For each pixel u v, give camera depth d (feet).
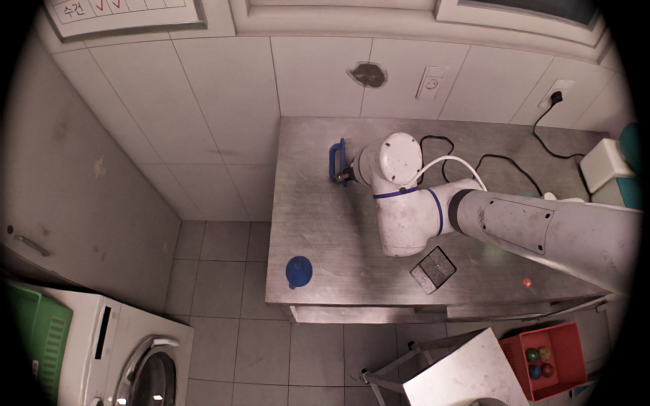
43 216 2.615
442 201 1.999
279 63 2.884
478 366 2.565
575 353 4.368
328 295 2.608
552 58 2.656
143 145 3.996
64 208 2.915
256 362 4.970
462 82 3.013
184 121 3.594
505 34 2.573
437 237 2.847
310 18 2.555
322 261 2.740
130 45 2.660
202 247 5.860
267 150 4.074
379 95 3.210
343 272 2.697
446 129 3.429
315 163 3.211
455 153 3.281
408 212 1.952
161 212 5.101
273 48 2.742
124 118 3.527
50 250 2.702
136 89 3.136
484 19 2.497
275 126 3.660
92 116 3.322
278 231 2.867
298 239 2.832
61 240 2.865
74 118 3.022
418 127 3.437
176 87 3.132
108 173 3.672
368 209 2.974
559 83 2.872
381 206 2.021
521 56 2.683
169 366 3.957
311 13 2.571
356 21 2.570
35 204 2.509
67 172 2.952
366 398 4.734
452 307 2.716
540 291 2.603
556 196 3.050
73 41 2.554
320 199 3.021
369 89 3.143
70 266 2.989
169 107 3.387
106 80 3.005
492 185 3.104
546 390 4.409
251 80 3.064
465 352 2.622
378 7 2.626
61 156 2.855
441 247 2.803
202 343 5.084
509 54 2.679
